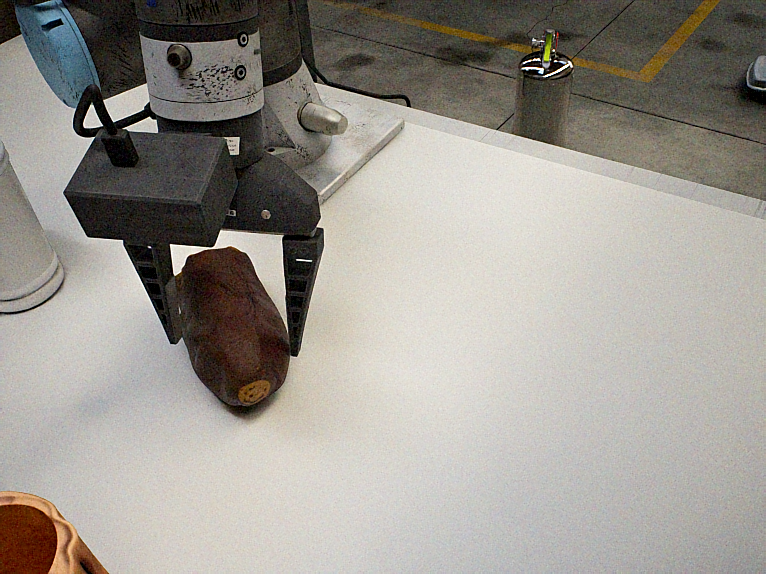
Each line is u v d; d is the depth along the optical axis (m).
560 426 0.473
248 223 0.430
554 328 0.535
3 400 0.513
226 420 0.490
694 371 0.500
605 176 0.670
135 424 0.492
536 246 0.603
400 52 2.465
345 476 0.454
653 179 0.668
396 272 0.589
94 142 0.352
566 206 0.640
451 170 0.690
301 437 0.477
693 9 2.591
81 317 0.570
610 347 0.519
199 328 0.489
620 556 0.407
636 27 2.510
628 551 0.409
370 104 0.794
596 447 0.460
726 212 0.623
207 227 0.338
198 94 0.377
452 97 2.226
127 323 0.563
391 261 0.599
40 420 0.498
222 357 0.461
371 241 0.619
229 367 0.458
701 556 0.405
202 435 0.482
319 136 0.683
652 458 0.452
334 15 2.716
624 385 0.494
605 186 0.659
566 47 2.428
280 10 0.605
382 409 0.490
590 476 0.445
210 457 0.469
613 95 2.184
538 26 2.556
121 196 0.329
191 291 0.516
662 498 0.432
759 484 0.435
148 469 0.465
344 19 2.685
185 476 0.460
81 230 0.652
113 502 0.449
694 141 1.983
